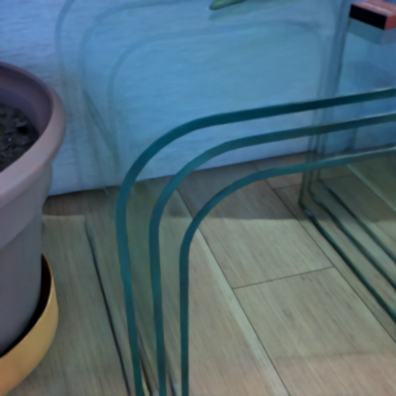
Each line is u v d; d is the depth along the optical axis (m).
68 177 1.100
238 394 0.729
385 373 0.746
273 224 1.024
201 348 0.794
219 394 0.730
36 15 0.883
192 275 0.920
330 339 0.797
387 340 0.792
